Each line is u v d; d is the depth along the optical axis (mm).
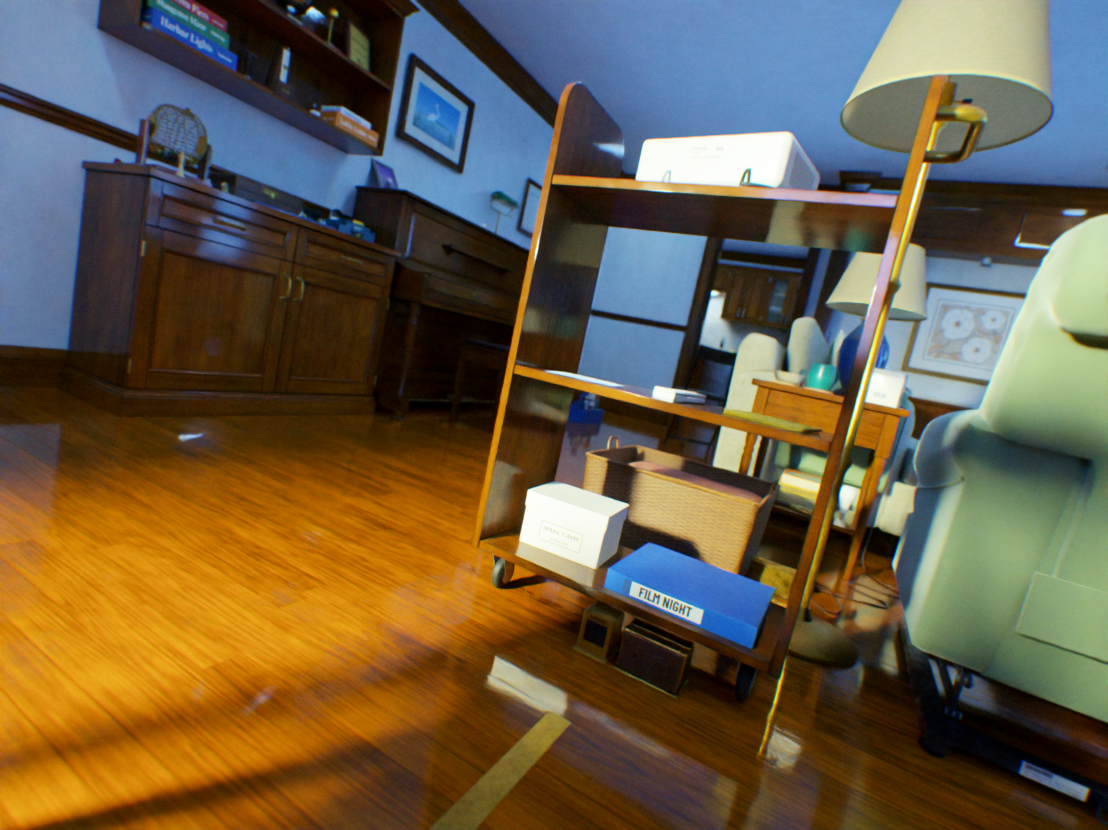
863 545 2550
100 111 2193
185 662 861
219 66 2257
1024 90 1289
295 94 2827
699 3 3009
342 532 1464
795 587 976
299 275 2555
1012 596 1006
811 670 1266
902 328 4942
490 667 1017
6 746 658
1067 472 938
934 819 872
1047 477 952
